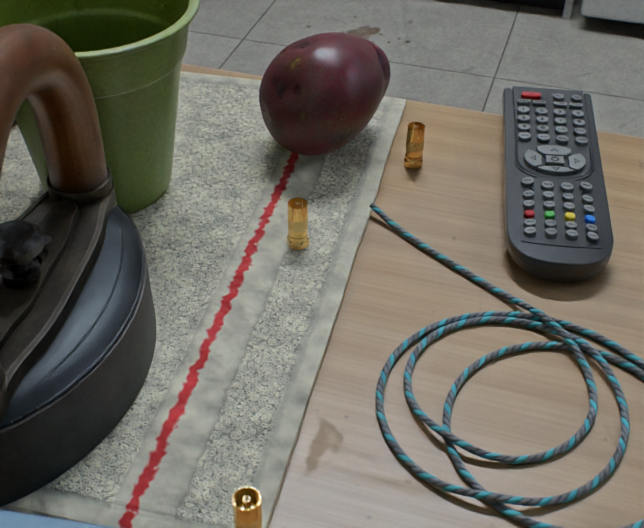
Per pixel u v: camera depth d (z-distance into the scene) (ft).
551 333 1.519
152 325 1.450
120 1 1.752
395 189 1.830
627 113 6.627
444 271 1.643
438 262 1.662
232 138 1.941
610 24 7.695
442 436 1.341
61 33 1.757
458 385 1.423
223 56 7.246
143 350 1.395
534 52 7.318
